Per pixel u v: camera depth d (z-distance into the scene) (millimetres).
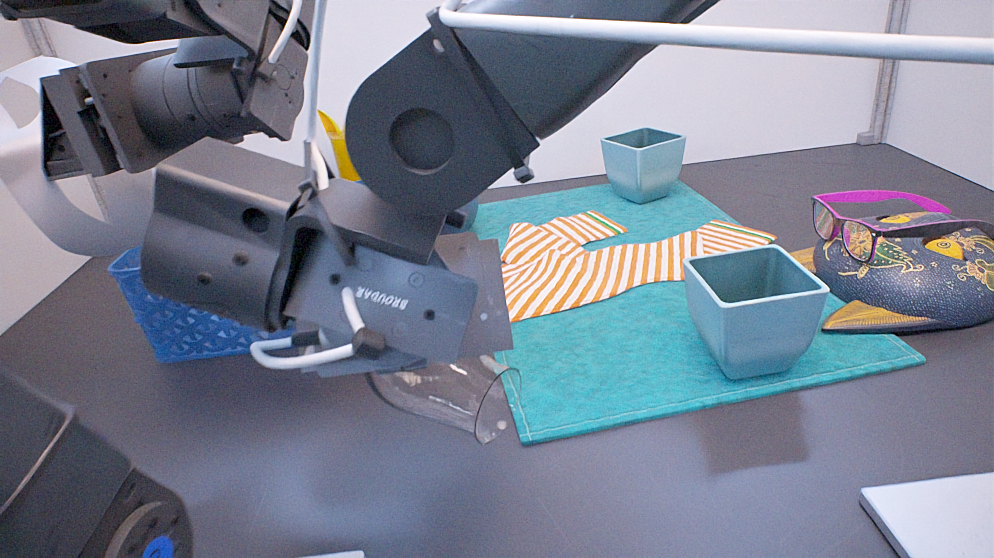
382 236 257
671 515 436
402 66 219
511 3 204
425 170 239
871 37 120
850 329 584
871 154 1007
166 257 262
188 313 659
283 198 259
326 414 577
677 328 628
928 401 506
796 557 397
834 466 458
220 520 478
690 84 1004
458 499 470
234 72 376
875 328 580
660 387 551
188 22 327
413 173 236
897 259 599
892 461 456
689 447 490
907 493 416
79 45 931
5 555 237
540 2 203
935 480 422
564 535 431
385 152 234
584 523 438
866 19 974
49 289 886
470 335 373
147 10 302
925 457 456
